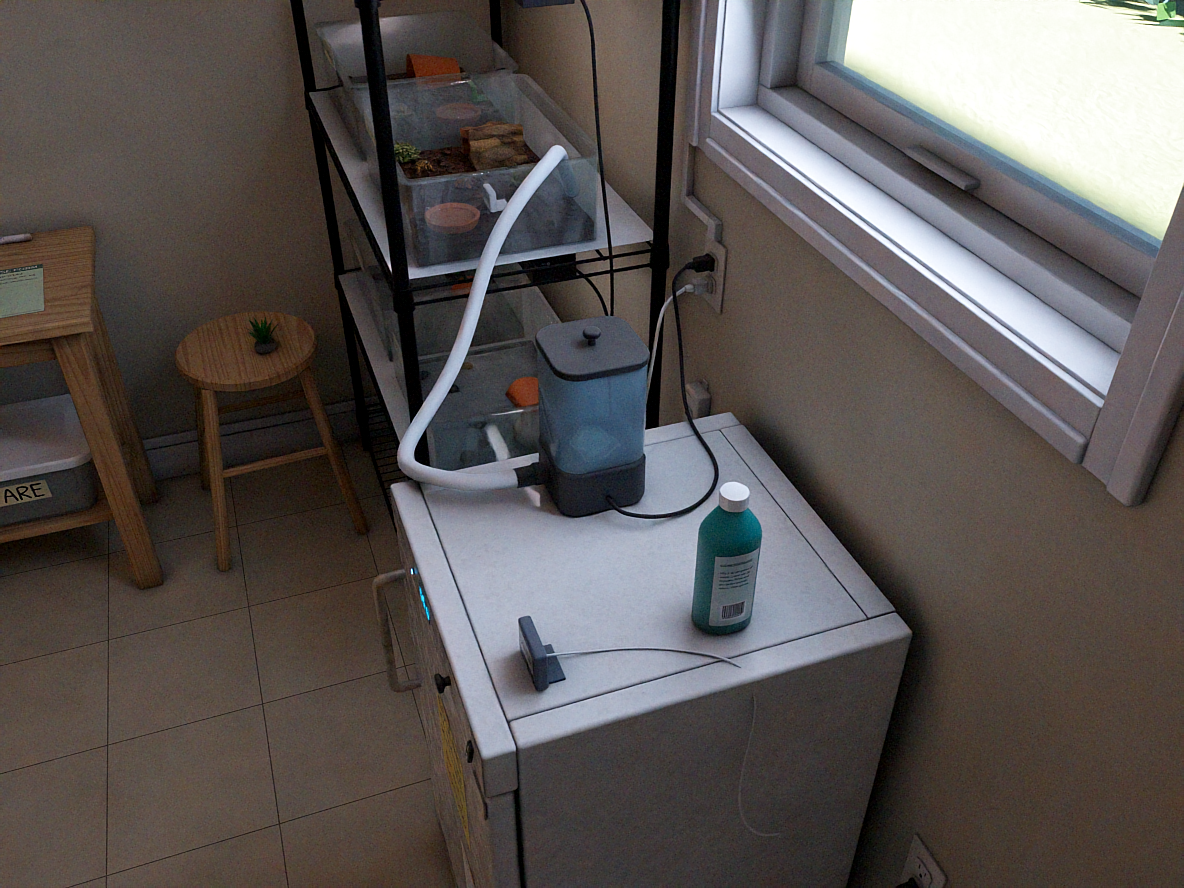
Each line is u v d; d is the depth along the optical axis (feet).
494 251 5.316
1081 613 3.402
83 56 7.337
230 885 6.287
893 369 4.122
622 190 6.534
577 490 4.631
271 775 6.897
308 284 8.845
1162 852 3.288
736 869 4.776
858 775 4.671
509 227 5.301
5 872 6.363
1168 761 3.183
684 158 5.457
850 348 4.389
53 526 7.887
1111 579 3.245
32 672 7.598
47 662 7.673
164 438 9.167
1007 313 3.496
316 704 7.361
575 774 3.940
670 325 6.236
